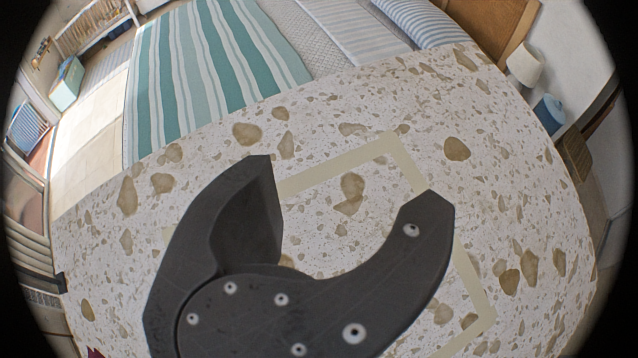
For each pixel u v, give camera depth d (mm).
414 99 555
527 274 383
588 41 385
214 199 102
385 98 555
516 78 904
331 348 56
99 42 2234
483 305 370
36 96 1233
